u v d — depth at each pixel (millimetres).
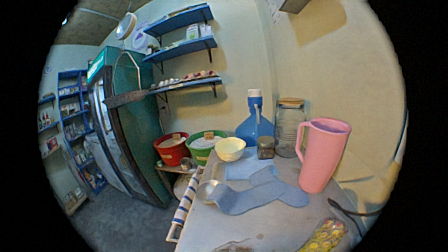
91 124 805
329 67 203
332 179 185
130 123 600
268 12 467
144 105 757
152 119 850
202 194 252
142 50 825
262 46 734
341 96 179
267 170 300
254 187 260
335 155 135
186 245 110
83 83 614
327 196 146
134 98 409
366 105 93
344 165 156
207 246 112
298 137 272
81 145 645
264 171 302
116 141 489
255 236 126
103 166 704
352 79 126
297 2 167
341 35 106
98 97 357
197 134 909
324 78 240
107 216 371
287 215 153
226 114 928
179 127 1014
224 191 232
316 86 292
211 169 373
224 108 915
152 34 689
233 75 832
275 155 393
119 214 491
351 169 125
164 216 665
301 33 277
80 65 539
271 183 257
